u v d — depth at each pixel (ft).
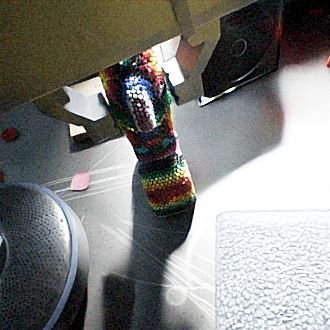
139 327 0.570
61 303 0.528
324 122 0.749
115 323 0.583
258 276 0.540
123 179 0.774
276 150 0.731
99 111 0.501
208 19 0.392
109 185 0.772
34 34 0.330
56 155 0.870
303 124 0.758
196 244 0.639
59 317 0.519
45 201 0.651
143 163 0.644
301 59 0.890
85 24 0.341
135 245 0.665
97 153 0.842
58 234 0.596
